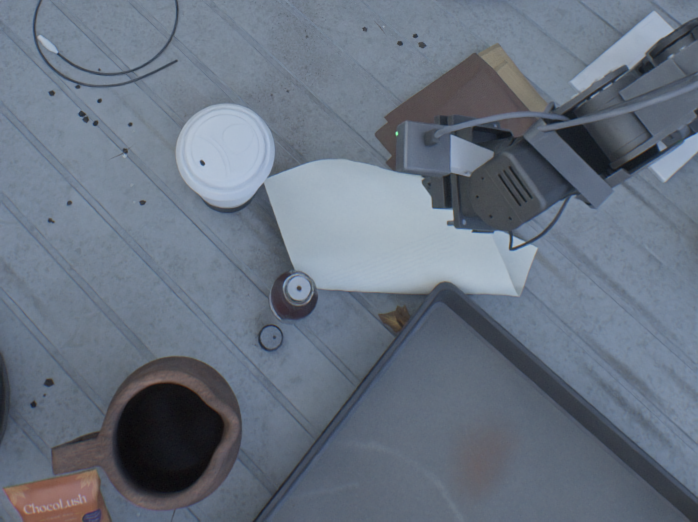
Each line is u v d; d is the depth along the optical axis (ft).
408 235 3.041
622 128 2.207
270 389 2.951
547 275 3.139
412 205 3.074
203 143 2.698
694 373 3.029
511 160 2.224
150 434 2.837
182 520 2.773
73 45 3.400
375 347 3.011
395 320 3.044
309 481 2.824
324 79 3.396
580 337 3.062
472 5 3.558
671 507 2.842
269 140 2.740
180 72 3.377
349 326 3.034
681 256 3.190
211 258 3.103
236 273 3.086
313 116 3.333
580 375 3.008
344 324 3.036
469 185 2.377
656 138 2.168
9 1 3.461
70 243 3.099
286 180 3.143
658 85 2.183
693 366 3.049
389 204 3.086
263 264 3.104
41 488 2.343
